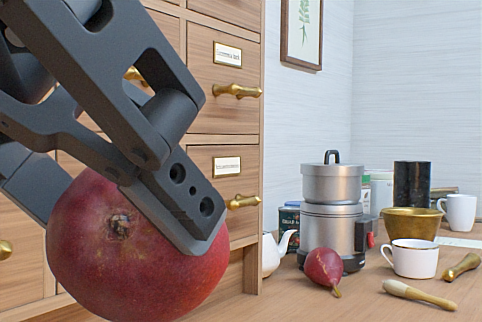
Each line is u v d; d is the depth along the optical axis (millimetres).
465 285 988
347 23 2028
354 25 2079
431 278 1033
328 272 935
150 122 134
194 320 782
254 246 906
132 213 181
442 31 1919
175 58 137
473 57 1871
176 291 186
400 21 1991
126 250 174
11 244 460
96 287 178
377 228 1466
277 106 1568
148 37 131
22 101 153
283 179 1617
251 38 863
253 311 824
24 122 141
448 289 960
